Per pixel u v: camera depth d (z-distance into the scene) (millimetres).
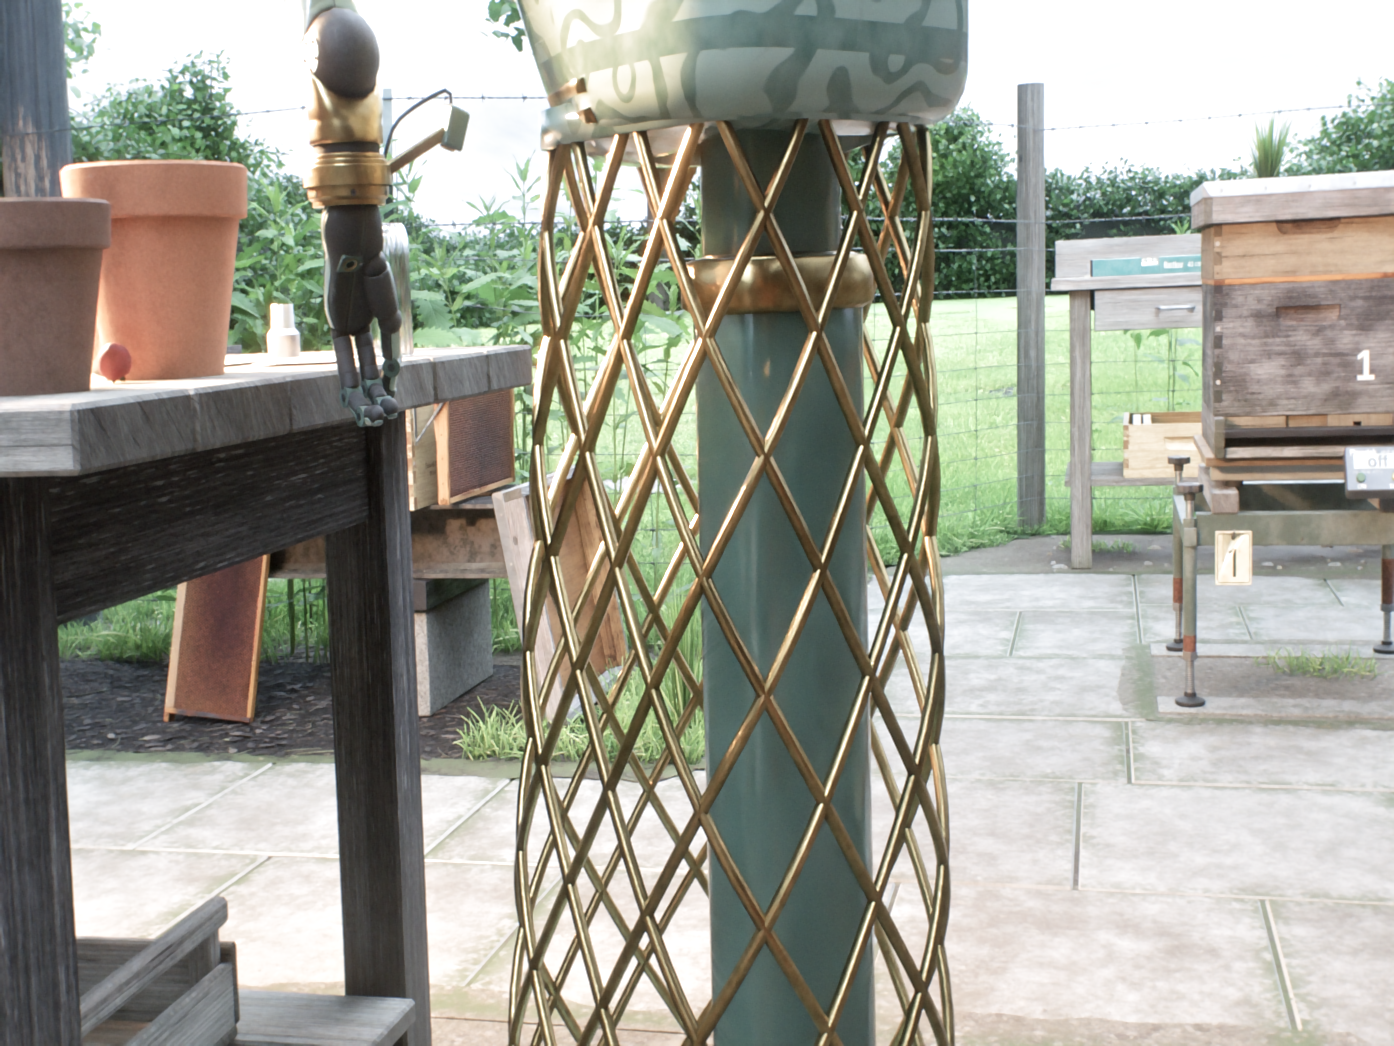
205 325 1293
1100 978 2441
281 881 3002
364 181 1222
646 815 3280
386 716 1714
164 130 27652
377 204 1245
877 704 1126
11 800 1119
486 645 4491
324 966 2610
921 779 1157
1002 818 3168
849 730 1108
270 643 4812
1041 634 4759
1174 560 4449
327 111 1218
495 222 4835
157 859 3147
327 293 1261
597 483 1149
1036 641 4672
